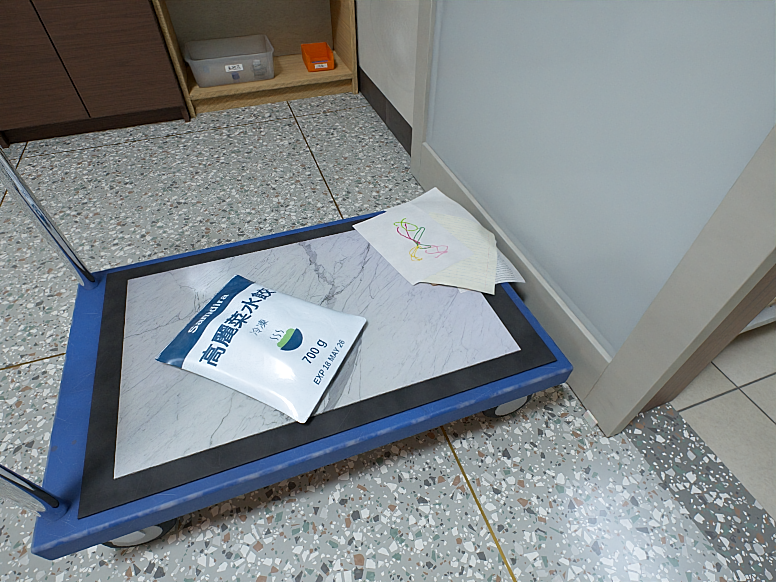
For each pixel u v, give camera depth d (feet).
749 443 2.442
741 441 2.450
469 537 2.111
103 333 2.271
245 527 2.139
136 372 2.096
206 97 5.127
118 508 1.692
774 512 2.194
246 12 5.467
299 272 2.577
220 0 5.292
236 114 5.282
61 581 1.983
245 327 2.124
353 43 5.252
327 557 2.051
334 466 2.346
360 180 4.283
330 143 4.793
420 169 4.068
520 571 2.014
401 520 2.163
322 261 2.644
